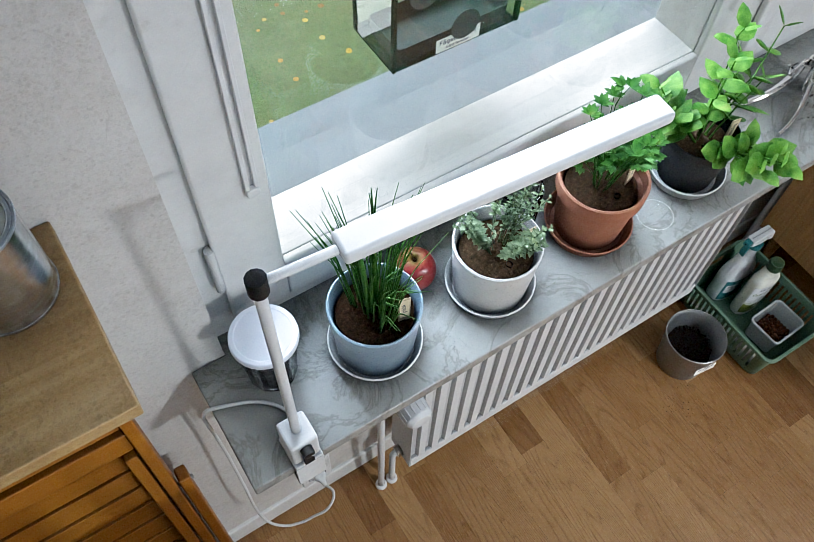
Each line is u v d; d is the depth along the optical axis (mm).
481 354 1083
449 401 1486
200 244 908
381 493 1781
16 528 1049
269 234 948
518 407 1898
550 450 1844
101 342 642
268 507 1689
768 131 1311
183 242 888
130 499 1154
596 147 733
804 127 1318
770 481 1819
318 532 1733
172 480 1144
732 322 1899
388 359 1004
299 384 1052
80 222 731
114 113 657
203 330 996
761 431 1883
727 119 1197
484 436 1858
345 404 1039
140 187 740
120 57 655
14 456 591
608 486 1803
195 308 948
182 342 989
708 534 1752
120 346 920
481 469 1816
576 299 1133
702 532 1754
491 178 709
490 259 1052
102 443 1016
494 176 710
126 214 757
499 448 1843
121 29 635
